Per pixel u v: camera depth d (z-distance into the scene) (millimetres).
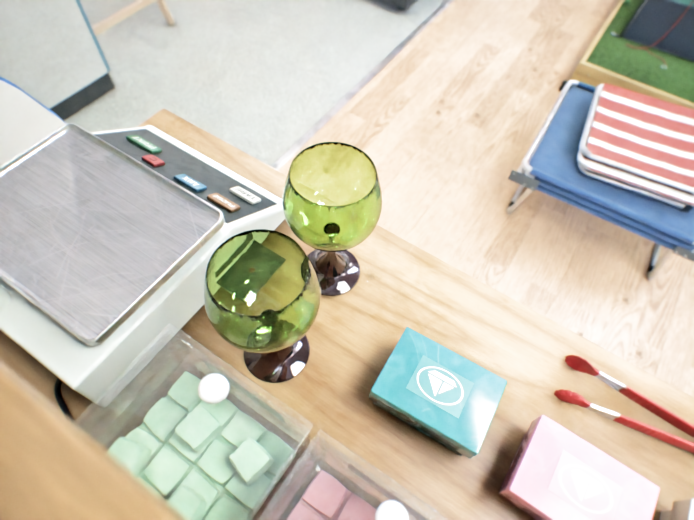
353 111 2121
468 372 485
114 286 465
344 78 2246
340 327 565
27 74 1767
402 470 481
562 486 430
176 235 502
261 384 523
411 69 2309
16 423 136
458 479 479
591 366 526
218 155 708
